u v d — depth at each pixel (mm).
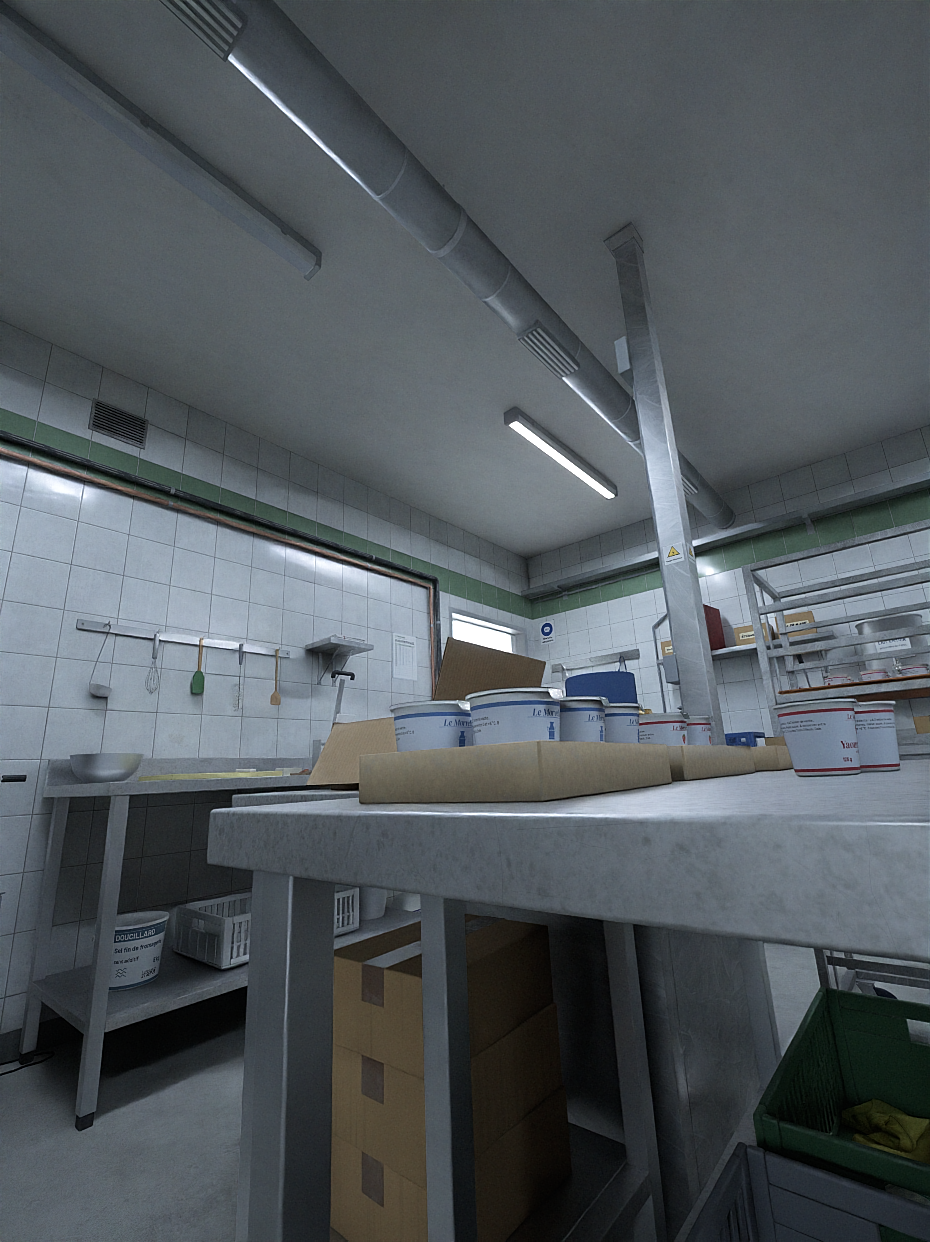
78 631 2278
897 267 2249
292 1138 356
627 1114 905
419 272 2176
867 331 2587
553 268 2187
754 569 1860
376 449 3344
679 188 1901
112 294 2202
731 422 3243
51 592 2234
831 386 2964
